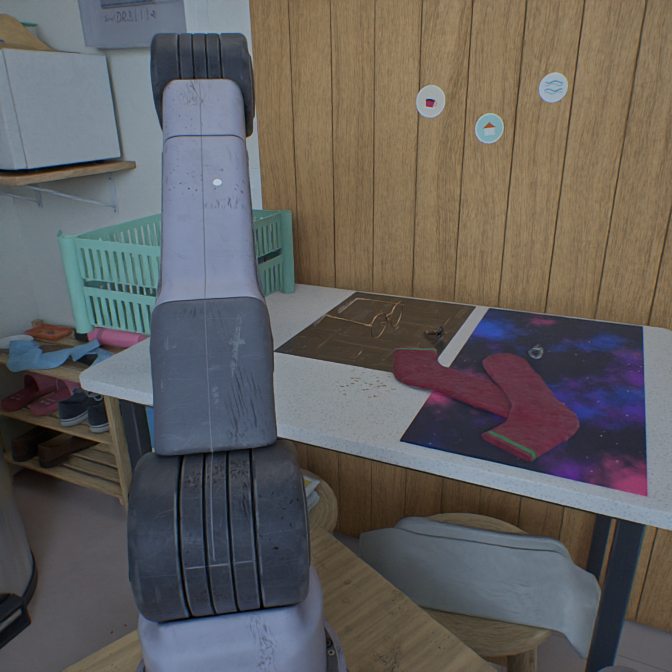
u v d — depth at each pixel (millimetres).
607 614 758
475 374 941
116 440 1637
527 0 1051
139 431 1029
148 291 1069
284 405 865
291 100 1303
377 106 1229
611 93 1047
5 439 1995
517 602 907
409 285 1343
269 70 1299
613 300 1171
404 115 1212
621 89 1039
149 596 305
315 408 855
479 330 1116
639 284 1140
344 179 1317
